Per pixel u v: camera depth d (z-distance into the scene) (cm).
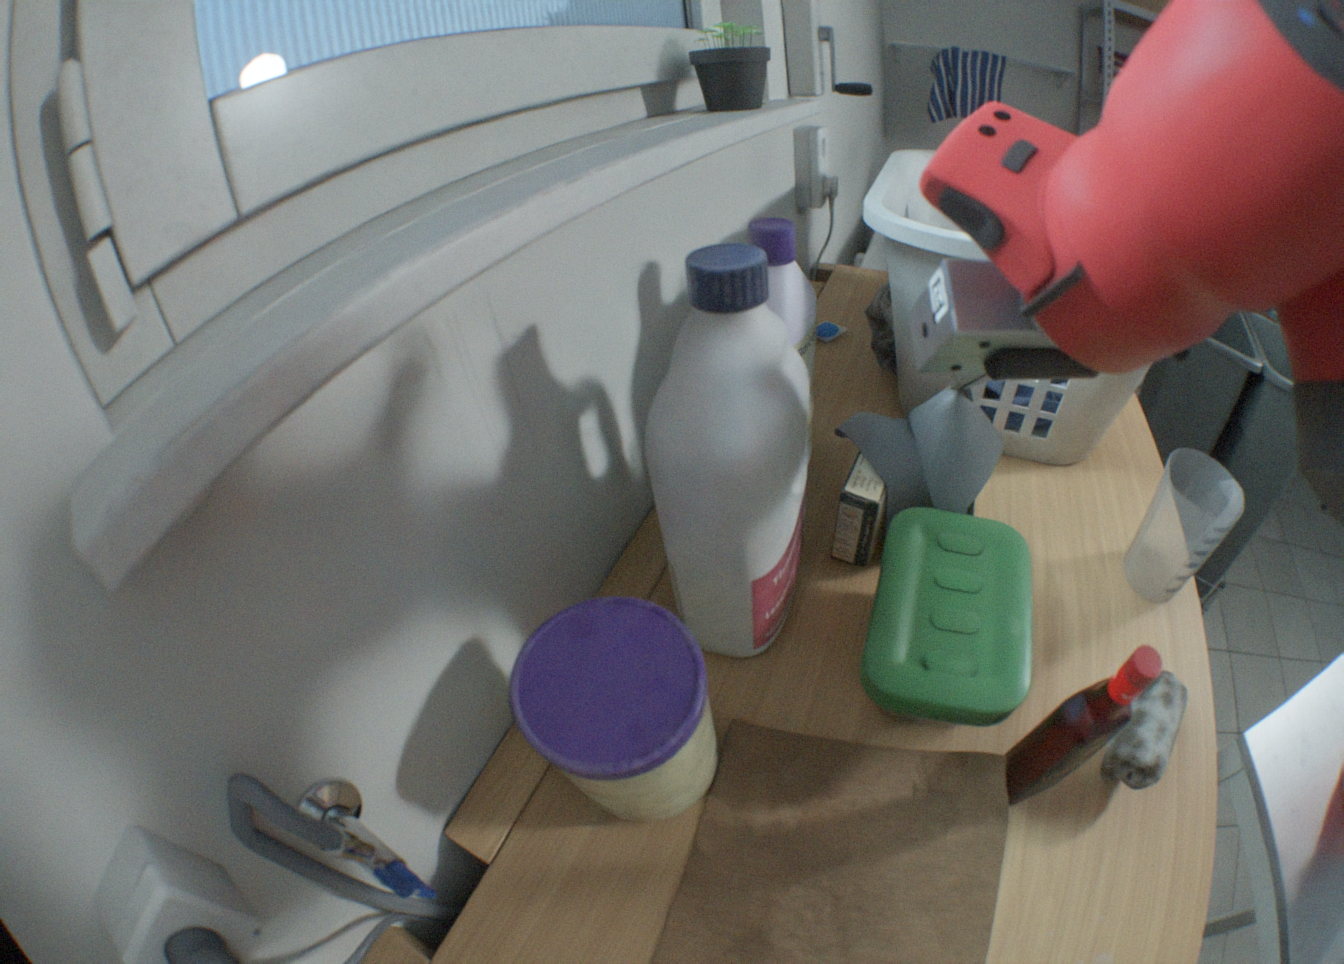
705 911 26.1
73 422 8.8
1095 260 13.2
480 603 33.4
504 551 35.1
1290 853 14.0
